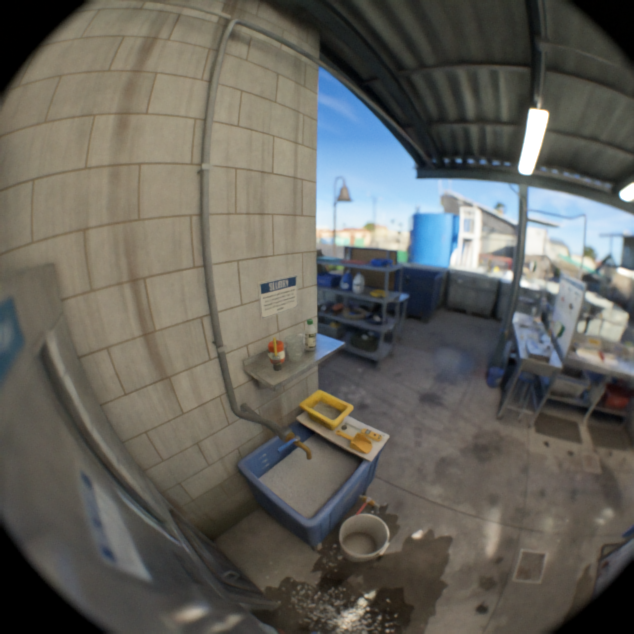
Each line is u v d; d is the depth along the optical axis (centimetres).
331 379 314.6
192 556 37.9
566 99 62.1
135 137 45.4
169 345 76.1
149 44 27.0
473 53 71.3
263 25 54.8
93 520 11.1
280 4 50.8
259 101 76.8
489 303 515.4
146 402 69.4
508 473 141.6
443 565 80.1
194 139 63.0
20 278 14.2
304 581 79.7
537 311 436.7
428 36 71.8
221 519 105.7
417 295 504.3
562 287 191.1
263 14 50.0
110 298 54.9
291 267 120.8
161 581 12.8
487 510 113.8
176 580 17.0
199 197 73.2
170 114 51.3
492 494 126.8
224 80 59.9
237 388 107.1
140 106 41.0
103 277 51.6
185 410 84.6
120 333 59.5
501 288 487.1
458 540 96.7
